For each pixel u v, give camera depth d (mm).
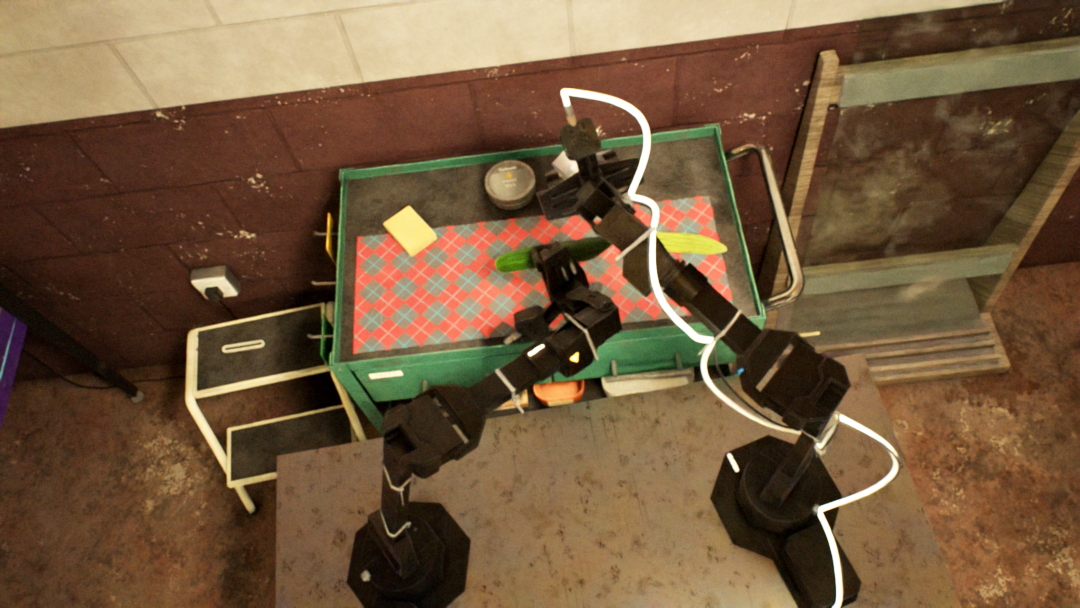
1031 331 2321
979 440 2185
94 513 2313
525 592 1372
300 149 1725
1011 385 2250
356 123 1670
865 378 1499
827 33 1559
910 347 2282
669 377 1843
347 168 1690
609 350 1511
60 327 2282
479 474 1478
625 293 1513
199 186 1803
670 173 1638
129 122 1618
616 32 1516
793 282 1475
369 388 1573
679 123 1748
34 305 2173
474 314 1520
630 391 1765
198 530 2261
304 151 1731
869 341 2280
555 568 1386
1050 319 2333
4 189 1761
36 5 1366
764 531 1375
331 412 2177
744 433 1470
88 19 1399
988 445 2177
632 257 1053
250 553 2217
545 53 1547
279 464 1522
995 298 2261
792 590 1327
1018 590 2000
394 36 1483
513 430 1512
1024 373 2263
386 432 1070
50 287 2104
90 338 2349
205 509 2289
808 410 1014
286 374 2021
